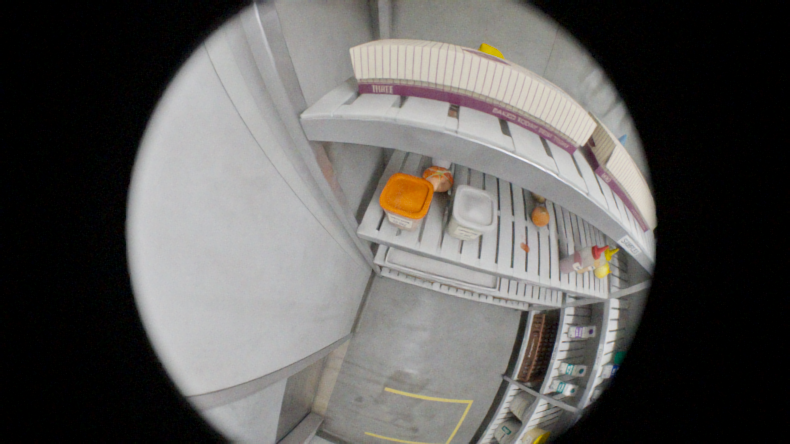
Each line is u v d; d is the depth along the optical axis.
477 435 0.668
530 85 0.097
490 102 0.142
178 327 0.079
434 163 0.599
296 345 0.431
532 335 0.912
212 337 0.143
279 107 0.155
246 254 0.228
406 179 0.452
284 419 0.480
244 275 0.228
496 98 0.129
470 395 0.915
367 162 0.652
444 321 1.226
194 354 0.093
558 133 0.126
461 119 0.148
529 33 0.130
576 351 0.499
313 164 0.258
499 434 0.482
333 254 0.588
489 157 0.152
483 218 0.397
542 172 0.132
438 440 0.706
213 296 0.159
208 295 0.149
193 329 0.107
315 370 0.919
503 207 0.534
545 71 0.206
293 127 0.187
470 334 1.161
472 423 0.760
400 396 0.970
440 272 0.825
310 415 0.805
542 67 0.202
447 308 1.268
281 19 0.082
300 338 0.453
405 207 0.417
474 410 0.832
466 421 0.783
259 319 0.270
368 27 0.261
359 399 0.959
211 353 0.130
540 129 0.138
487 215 0.400
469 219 0.398
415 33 0.274
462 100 0.155
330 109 0.166
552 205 0.534
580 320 0.591
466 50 0.122
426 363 1.090
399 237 0.507
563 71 0.163
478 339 1.135
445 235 0.502
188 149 0.086
